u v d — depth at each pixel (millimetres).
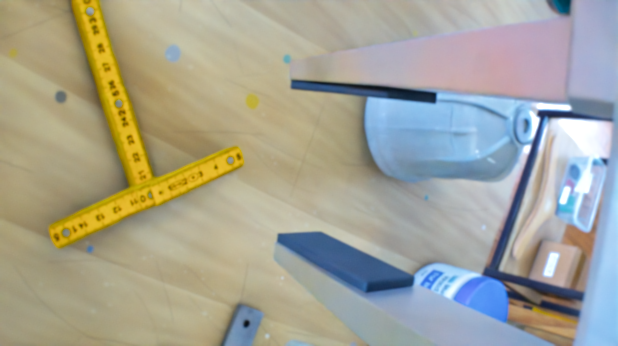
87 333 297
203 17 324
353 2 391
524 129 351
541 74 61
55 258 283
